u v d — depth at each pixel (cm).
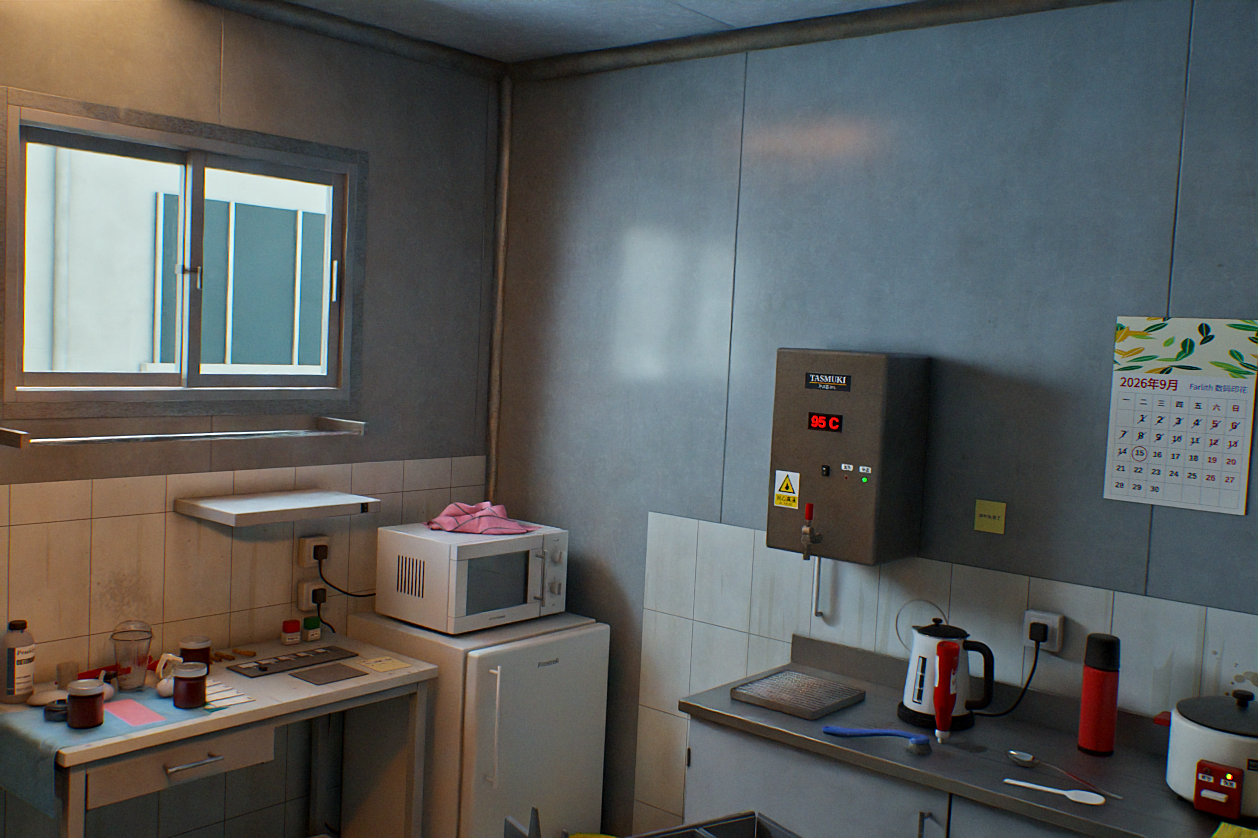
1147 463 272.9
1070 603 285.0
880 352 290.4
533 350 397.4
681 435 358.6
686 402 357.2
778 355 307.7
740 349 344.3
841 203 322.3
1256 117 257.4
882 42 313.6
